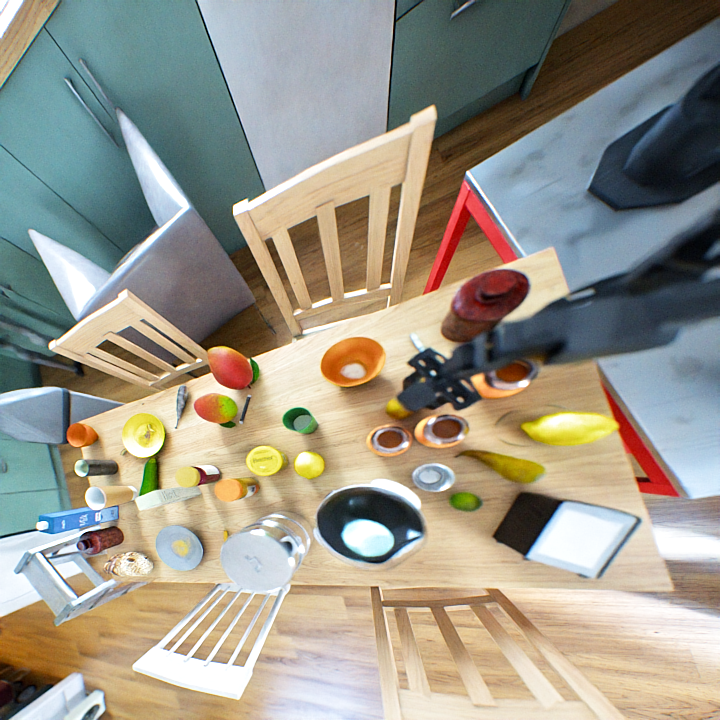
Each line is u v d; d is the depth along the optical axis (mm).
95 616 2106
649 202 390
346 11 702
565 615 993
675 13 808
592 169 416
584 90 892
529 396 425
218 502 674
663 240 392
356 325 520
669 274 232
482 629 1098
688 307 199
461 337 438
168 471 733
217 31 700
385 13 715
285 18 697
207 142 923
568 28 892
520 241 455
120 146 897
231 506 659
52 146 870
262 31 712
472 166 1019
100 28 668
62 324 1715
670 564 881
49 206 1039
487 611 616
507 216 459
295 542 452
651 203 390
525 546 369
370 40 757
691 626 871
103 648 2091
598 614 957
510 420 436
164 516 749
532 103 943
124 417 787
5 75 709
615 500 394
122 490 737
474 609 634
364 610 1281
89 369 1955
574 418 354
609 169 403
